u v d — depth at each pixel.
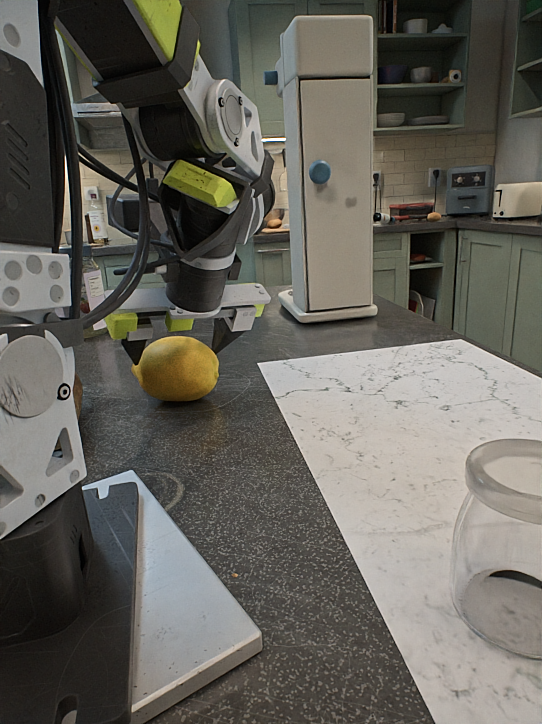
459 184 3.155
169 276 0.438
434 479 0.377
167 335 0.833
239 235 0.461
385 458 0.411
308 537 0.324
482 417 0.471
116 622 0.240
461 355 0.644
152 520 0.330
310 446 0.438
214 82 0.358
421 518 0.334
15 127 0.213
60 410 0.238
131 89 0.335
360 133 0.752
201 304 0.458
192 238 0.414
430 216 2.966
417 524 0.328
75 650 0.226
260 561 0.305
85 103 2.538
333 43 0.707
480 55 3.281
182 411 0.529
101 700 0.202
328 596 0.276
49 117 0.272
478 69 3.306
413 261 3.082
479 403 0.501
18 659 0.223
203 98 0.354
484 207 3.133
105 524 0.314
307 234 0.785
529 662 0.230
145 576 0.281
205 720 0.214
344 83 0.726
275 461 0.418
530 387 0.532
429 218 2.979
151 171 0.515
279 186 3.293
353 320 0.853
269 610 0.269
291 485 0.383
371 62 0.725
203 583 0.273
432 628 0.251
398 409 0.500
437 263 3.060
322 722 0.210
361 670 0.232
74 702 0.207
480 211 3.150
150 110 0.368
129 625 0.237
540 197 2.713
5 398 0.208
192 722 0.214
